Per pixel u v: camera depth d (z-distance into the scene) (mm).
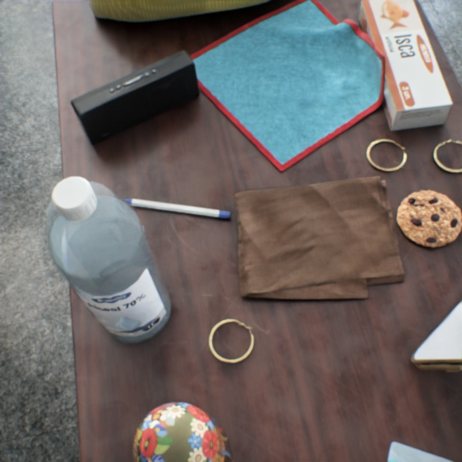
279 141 768
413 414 601
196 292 678
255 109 795
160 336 656
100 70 849
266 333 650
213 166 759
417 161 744
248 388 623
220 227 716
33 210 1823
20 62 2122
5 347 1619
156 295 593
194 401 620
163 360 643
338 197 714
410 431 594
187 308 669
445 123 770
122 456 598
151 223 724
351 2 884
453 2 2138
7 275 1722
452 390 610
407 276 672
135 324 604
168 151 774
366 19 815
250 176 748
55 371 1579
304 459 587
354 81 806
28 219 1808
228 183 745
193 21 884
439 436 590
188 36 870
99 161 773
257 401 616
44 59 2122
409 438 590
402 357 629
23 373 1581
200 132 786
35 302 1677
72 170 769
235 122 787
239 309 665
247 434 601
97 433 610
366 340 640
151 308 597
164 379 633
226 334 652
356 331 645
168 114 803
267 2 894
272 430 602
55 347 1610
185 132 787
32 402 1543
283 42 846
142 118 790
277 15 876
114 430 611
